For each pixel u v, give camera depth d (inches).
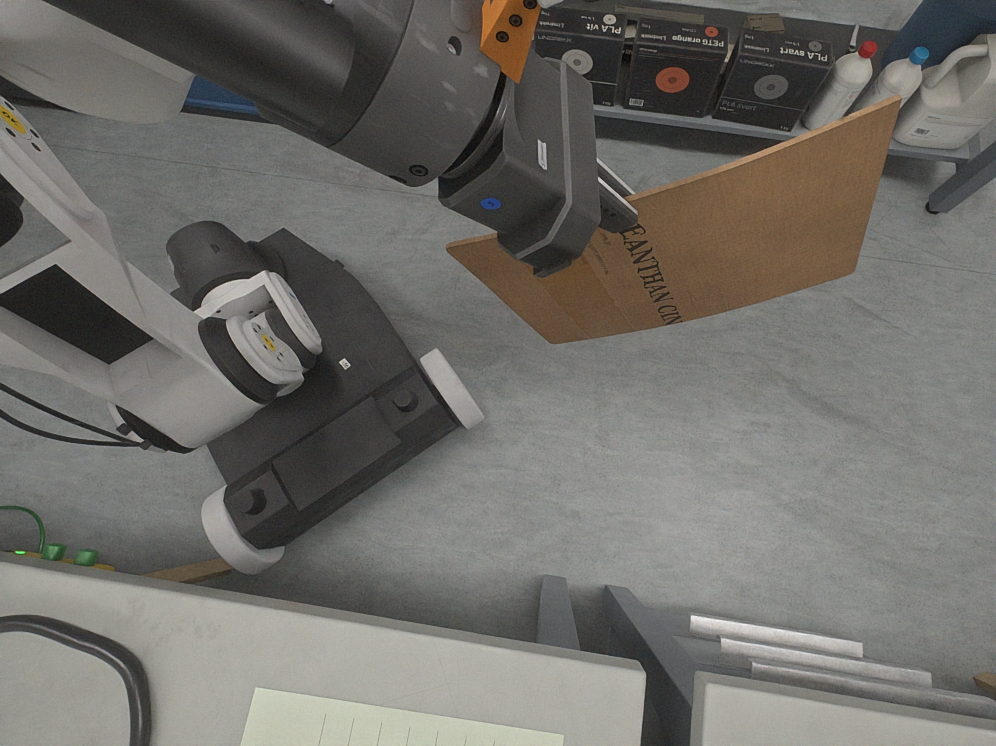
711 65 47.25
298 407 45.21
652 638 27.81
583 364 53.34
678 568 47.75
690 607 46.80
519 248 10.67
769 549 48.25
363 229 57.74
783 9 67.37
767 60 45.86
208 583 47.20
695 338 54.21
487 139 9.27
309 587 47.14
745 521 48.96
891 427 51.60
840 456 50.75
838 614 46.68
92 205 21.11
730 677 15.02
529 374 53.02
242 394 27.38
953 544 48.44
